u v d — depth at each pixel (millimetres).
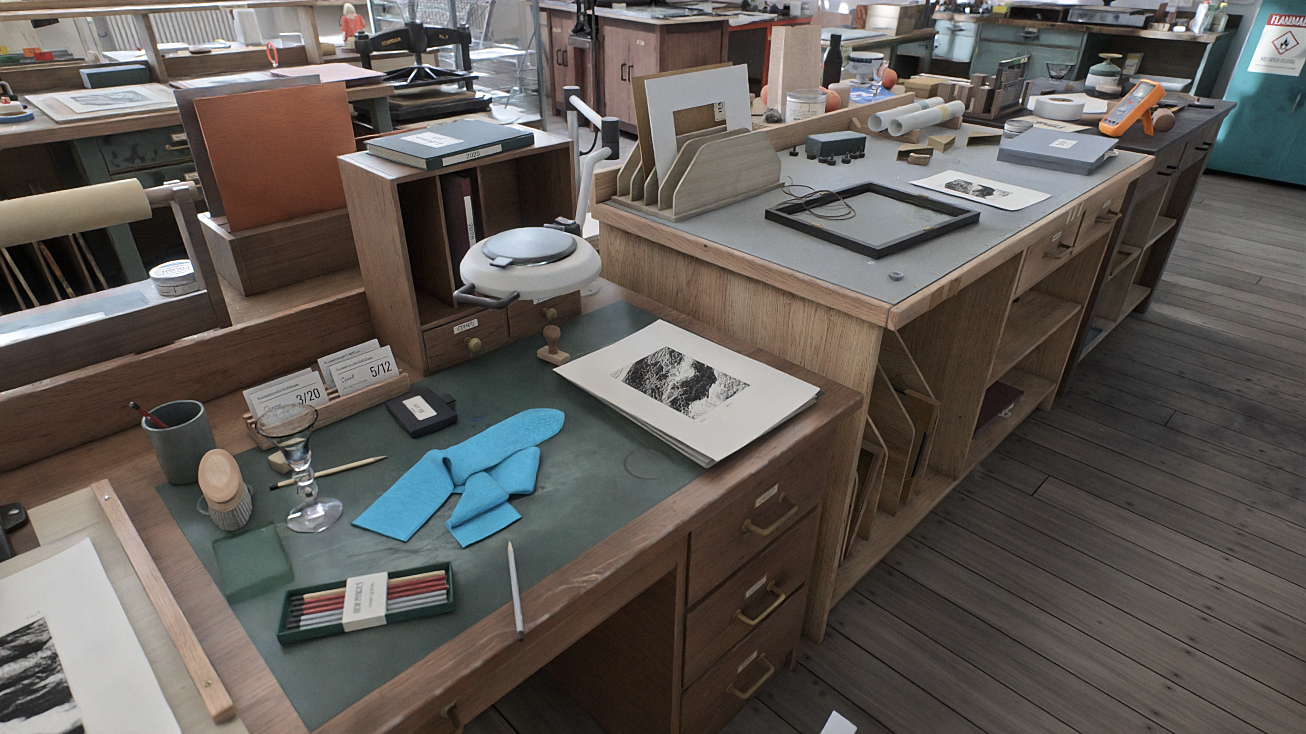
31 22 4512
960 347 1925
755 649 1462
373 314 1390
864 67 2984
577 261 1019
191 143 1536
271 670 799
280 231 1576
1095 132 2384
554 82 6494
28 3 2679
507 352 1405
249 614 863
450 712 837
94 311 1504
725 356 1361
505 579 914
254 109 1482
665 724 1339
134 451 1129
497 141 1264
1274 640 1767
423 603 870
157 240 3228
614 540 976
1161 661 1712
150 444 1036
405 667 804
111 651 778
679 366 1334
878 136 2296
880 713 1590
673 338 1422
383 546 961
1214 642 1760
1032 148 2042
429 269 1354
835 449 1477
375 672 798
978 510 2154
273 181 1564
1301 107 4714
